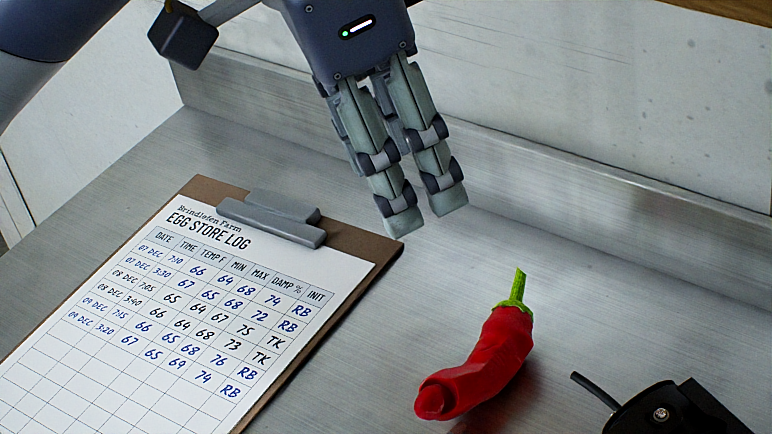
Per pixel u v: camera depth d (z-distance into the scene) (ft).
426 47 2.855
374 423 2.550
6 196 5.354
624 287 2.724
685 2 2.214
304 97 3.217
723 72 2.315
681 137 2.502
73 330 2.932
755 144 2.377
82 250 3.202
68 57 1.662
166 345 2.831
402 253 2.957
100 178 3.451
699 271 2.642
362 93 1.860
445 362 2.650
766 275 2.509
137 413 2.674
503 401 2.531
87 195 3.397
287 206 3.090
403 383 2.624
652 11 2.336
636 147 2.611
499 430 2.472
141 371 2.777
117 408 2.697
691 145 2.498
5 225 5.621
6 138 4.961
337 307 2.829
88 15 1.601
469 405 2.454
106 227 3.262
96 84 4.094
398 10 1.750
